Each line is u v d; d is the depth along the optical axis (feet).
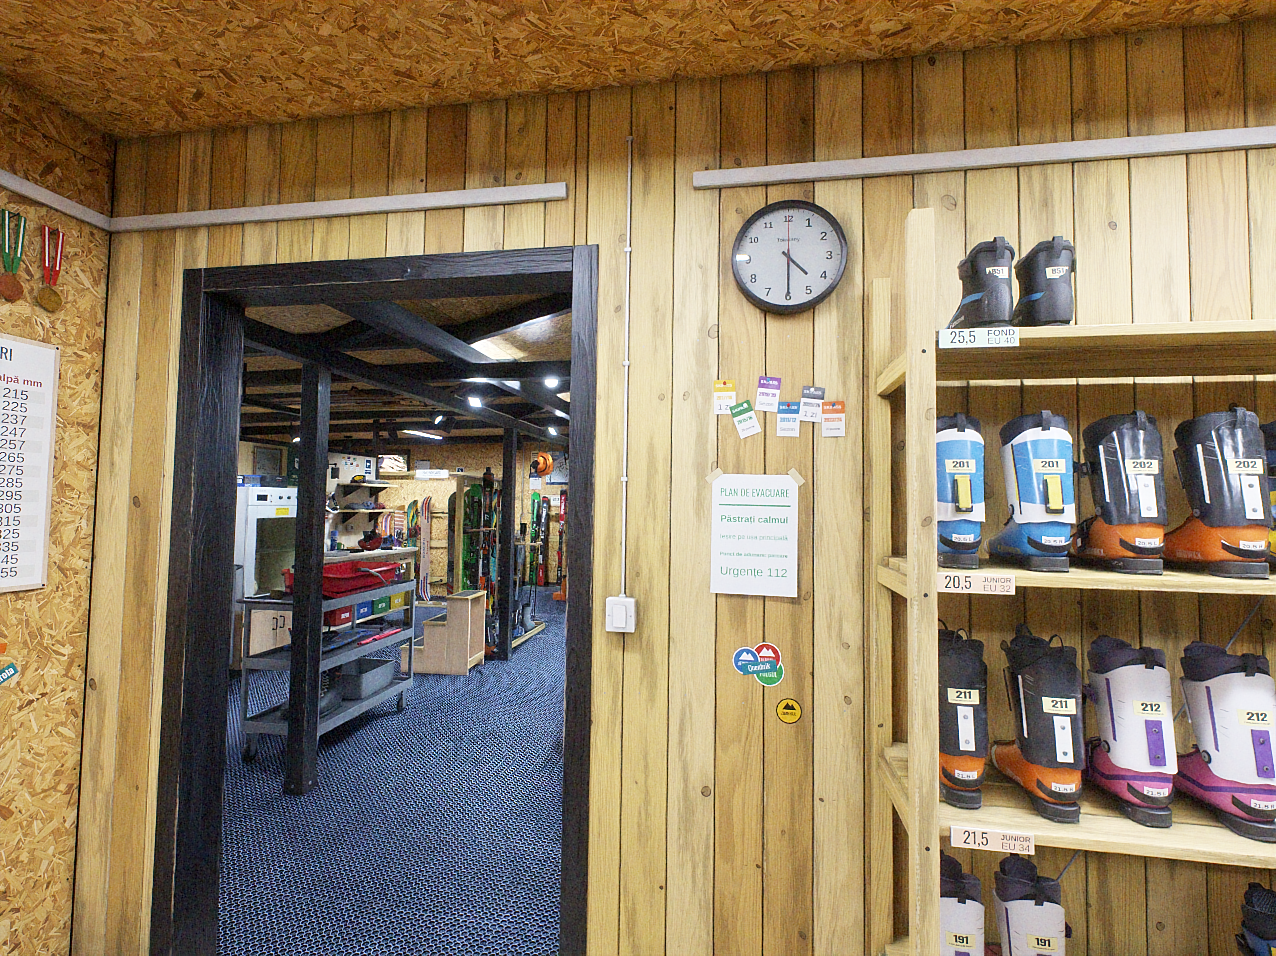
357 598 12.286
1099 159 4.727
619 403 5.302
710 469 5.139
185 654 5.914
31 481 5.603
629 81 5.372
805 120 5.146
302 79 5.407
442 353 12.007
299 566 10.340
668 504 5.188
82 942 5.972
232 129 6.130
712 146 5.271
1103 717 3.702
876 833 4.564
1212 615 4.457
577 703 5.213
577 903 5.130
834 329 5.022
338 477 22.145
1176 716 4.385
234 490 6.465
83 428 6.079
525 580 35.609
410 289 5.937
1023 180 4.825
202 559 6.090
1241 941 3.669
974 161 4.829
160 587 6.015
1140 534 3.561
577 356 5.364
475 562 20.108
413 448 37.244
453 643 17.292
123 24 4.806
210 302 6.163
